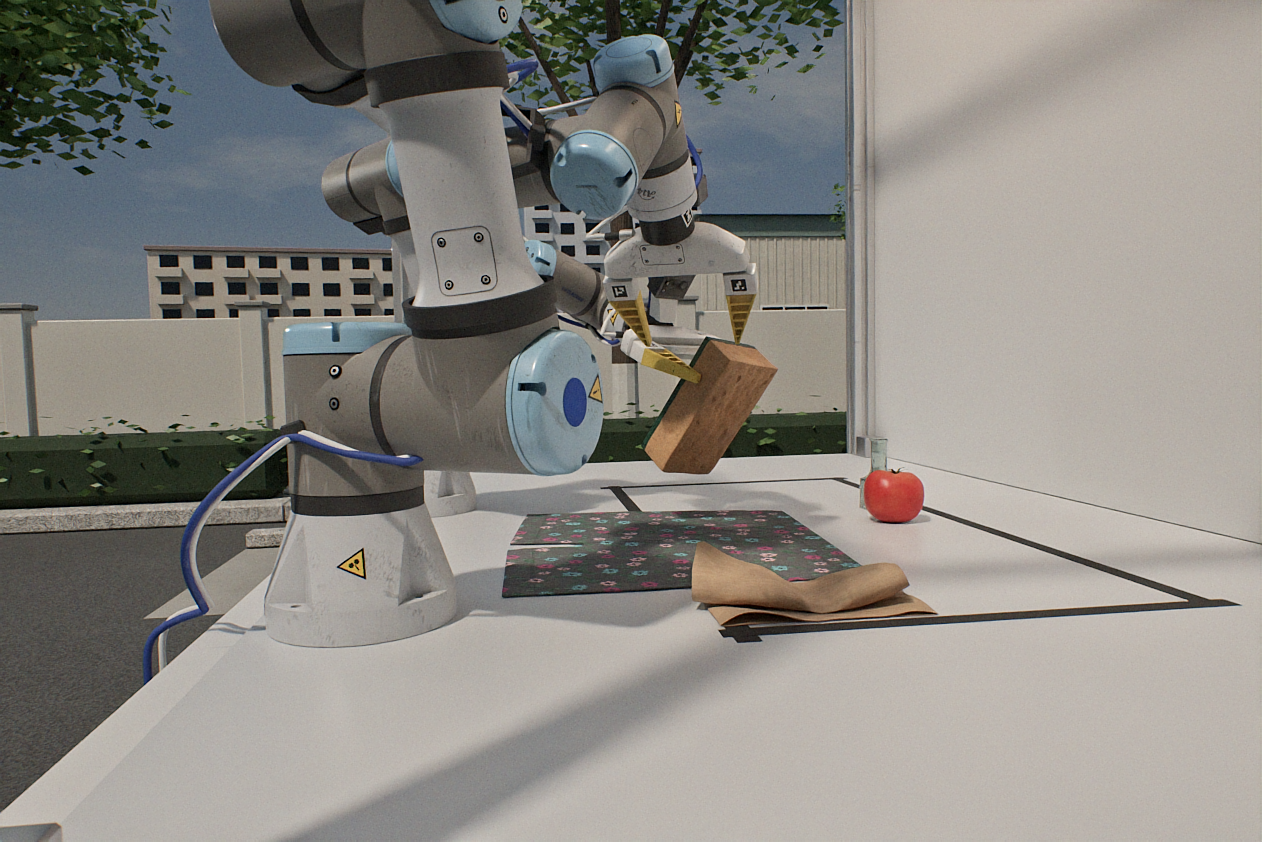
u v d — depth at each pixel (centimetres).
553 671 49.5
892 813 33.2
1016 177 113.1
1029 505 101.1
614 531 89.7
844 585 60.6
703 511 100.7
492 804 34.6
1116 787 34.8
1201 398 84.3
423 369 51.6
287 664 51.7
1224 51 80.3
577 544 84.7
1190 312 85.3
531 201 67.8
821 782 35.8
